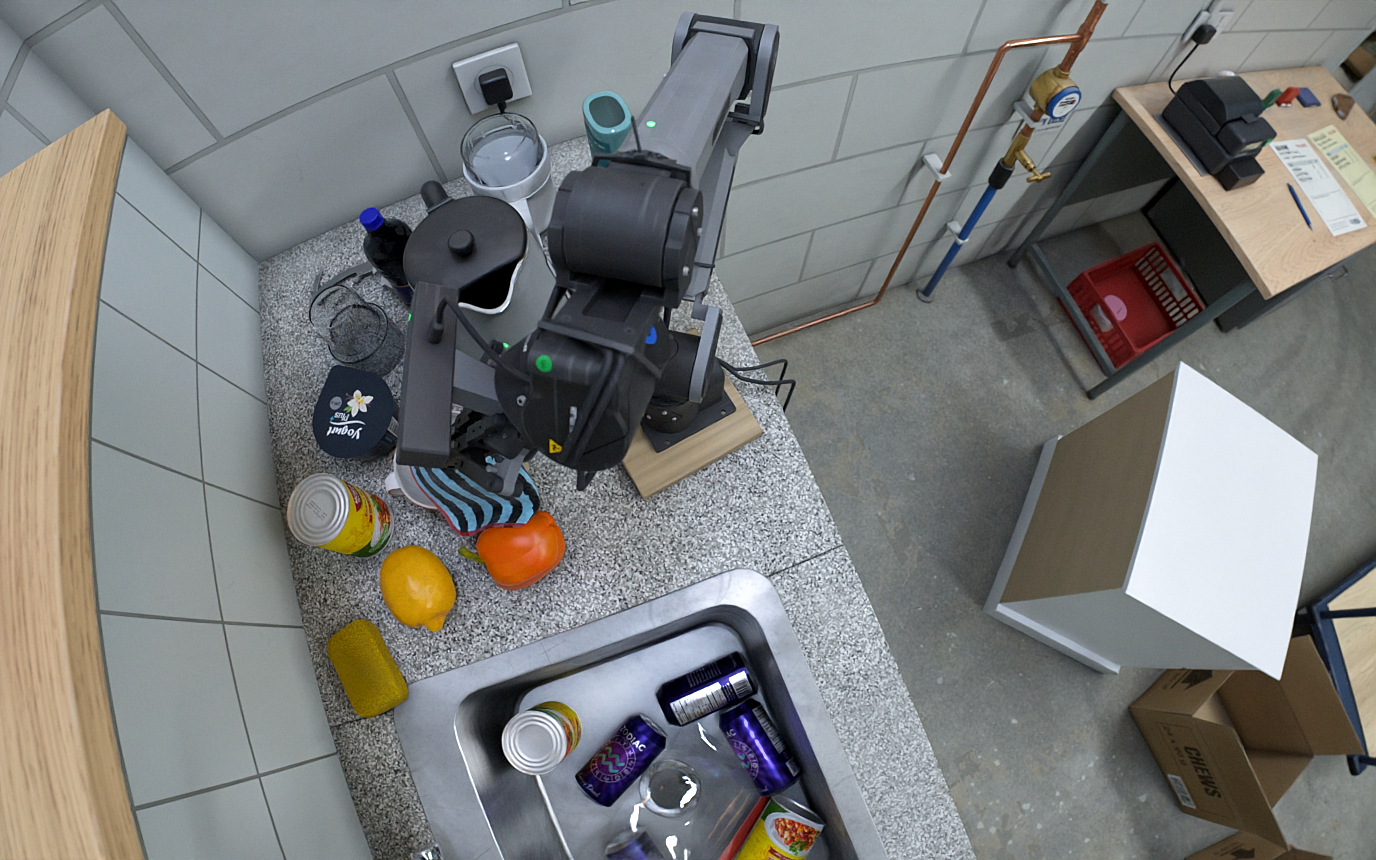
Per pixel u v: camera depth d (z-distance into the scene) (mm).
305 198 716
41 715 153
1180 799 1252
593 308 330
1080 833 1267
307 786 490
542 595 626
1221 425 1007
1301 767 1061
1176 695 1246
